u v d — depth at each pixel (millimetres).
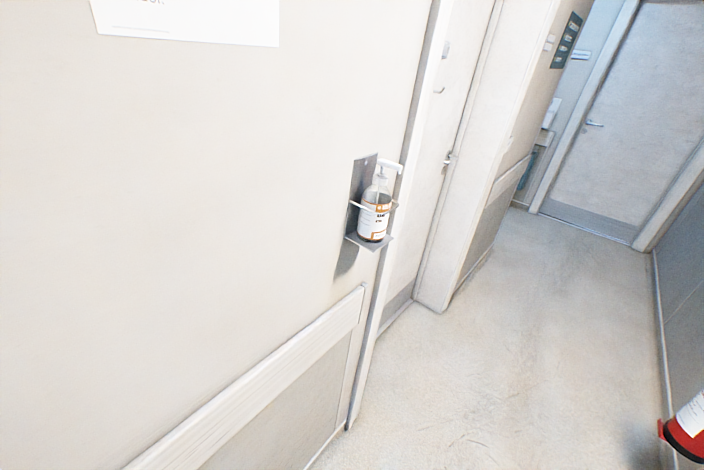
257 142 477
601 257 3111
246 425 780
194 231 454
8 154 280
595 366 1974
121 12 300
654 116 2989
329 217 705
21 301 329
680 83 2830
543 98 2072
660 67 2870
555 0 1339
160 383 516
